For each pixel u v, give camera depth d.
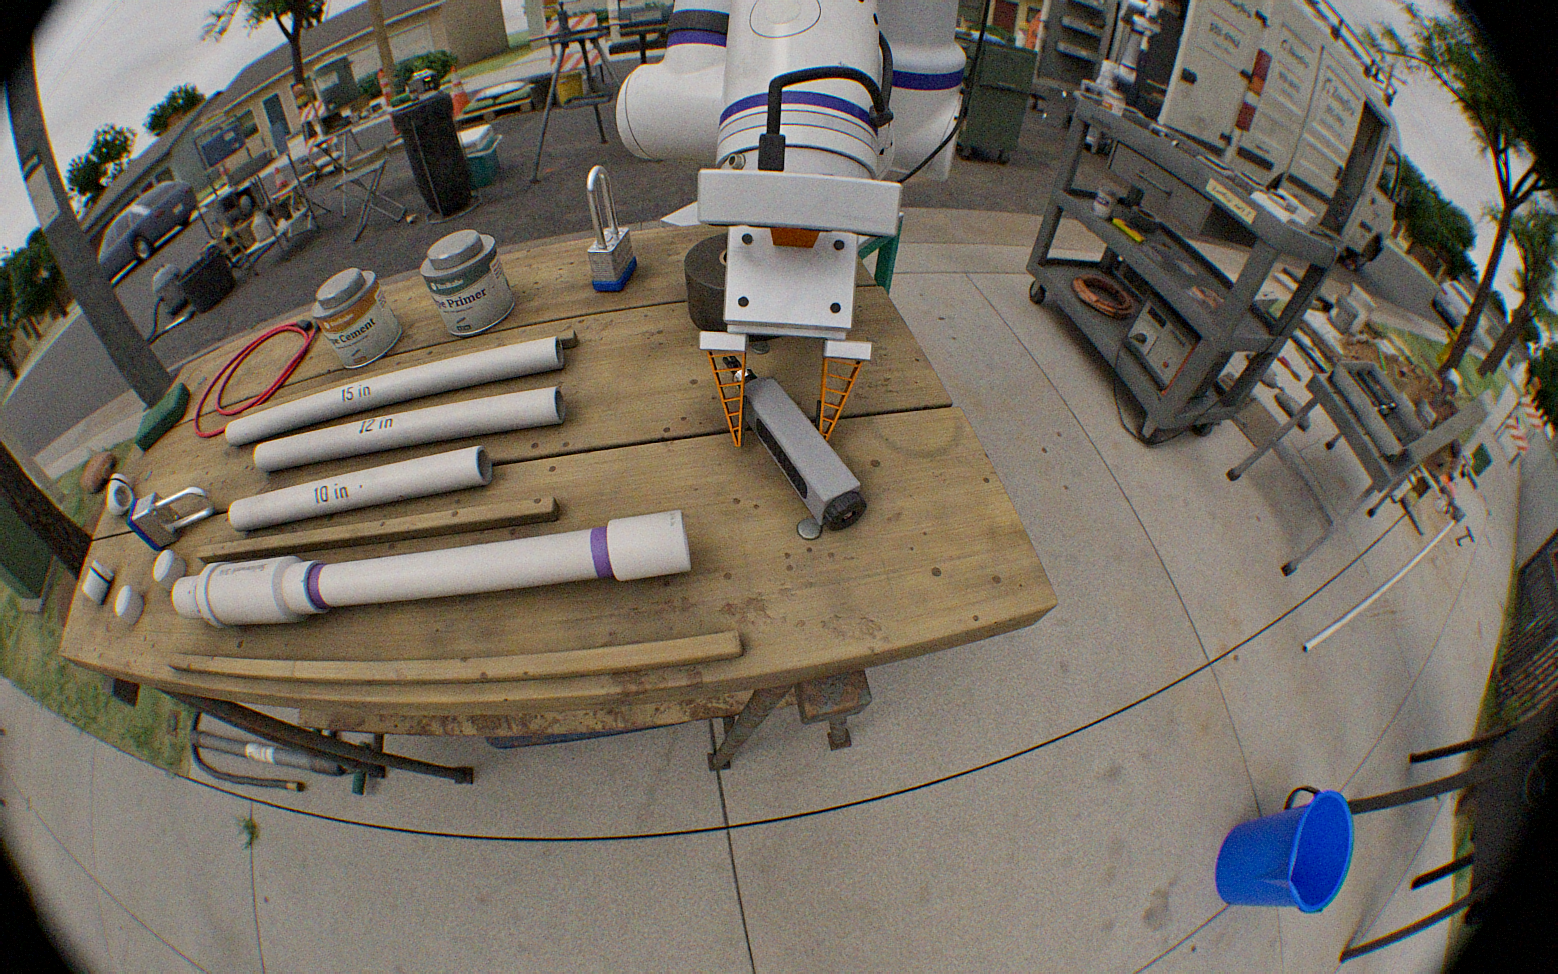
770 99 0.183
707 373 0.378
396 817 0.729
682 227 0.535
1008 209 2.446
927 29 0.461
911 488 0.314
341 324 0.358
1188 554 1.102
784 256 0.268
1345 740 0.675
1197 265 1.227
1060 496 1.228
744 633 0.257
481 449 0.307
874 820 0.788
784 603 0.268
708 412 0.353
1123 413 1.429
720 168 0.277
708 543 0.290
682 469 0.323
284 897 0.535
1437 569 0.915
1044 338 1.655
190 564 0.259
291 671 0.213
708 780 0.839
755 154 0.244
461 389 0.374
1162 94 3.328
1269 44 1.599
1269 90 1.933
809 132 0.232
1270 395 1.550
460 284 0.376
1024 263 2.014
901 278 1.859
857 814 0.796
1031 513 1.197
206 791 0.625
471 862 0.700
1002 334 1.655
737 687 0.261
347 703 0.225
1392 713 0.654
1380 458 0.681
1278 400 1.511
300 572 0.225
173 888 0.389
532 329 0.420
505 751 0.849
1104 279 1.687
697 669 0.245
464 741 0.852
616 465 0.325
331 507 0.284
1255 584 1.026
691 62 0.344
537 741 0.839
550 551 0.245
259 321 1.983
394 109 2.362
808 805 0.810
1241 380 1.163
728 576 0.277
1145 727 0.842
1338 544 1.075
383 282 2.040
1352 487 1.232
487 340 0.413
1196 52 1.907
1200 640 0.953
